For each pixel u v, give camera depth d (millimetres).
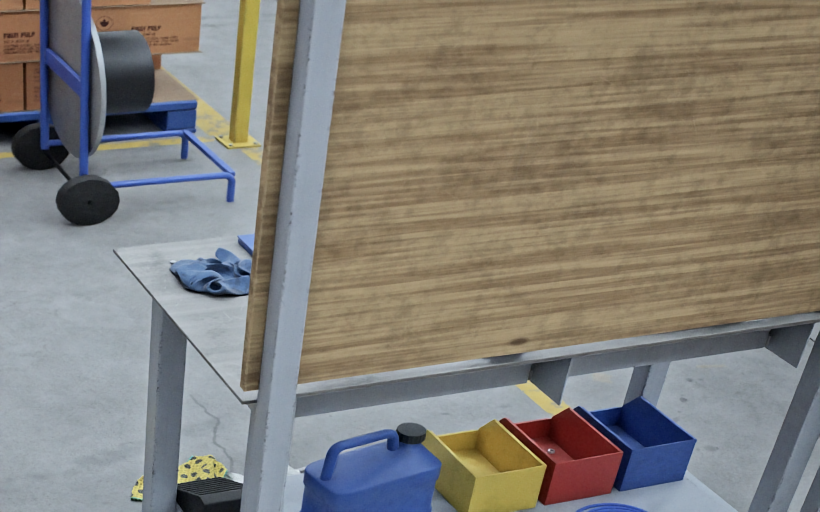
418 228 2054
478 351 2249
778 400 3793
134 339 3876
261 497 2223
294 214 1914
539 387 2522
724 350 2650
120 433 3469
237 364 2238
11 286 4103
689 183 2186
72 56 4369
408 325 2163
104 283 4153
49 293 4079
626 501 2980
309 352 2127
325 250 2020
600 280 2247
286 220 1927
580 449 3066
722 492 3398
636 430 3171
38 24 4789
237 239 2636
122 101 4412
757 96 2125
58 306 4014
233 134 5141
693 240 2265
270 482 2210
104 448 3409
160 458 2777
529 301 2221
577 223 2156
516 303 2214
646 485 3028
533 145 2034
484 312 2202
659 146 2118
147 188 4771
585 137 2058
